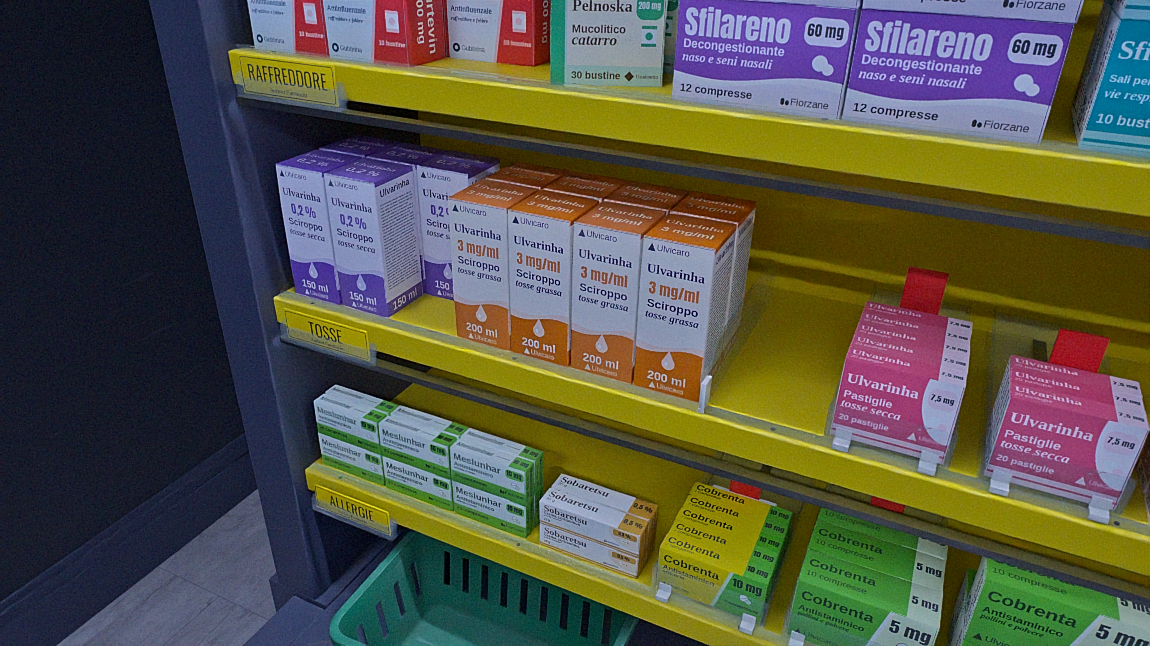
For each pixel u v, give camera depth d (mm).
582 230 659
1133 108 459
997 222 486
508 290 721
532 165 791
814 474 638
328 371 952
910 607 685
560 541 833
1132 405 551
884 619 688
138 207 1990
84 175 1847
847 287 847
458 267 734
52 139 1763
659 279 645
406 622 975
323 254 807
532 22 658
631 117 577
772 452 646
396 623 956
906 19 490
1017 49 472
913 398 590
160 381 2166
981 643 658
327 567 1039
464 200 699
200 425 2328
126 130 1915
